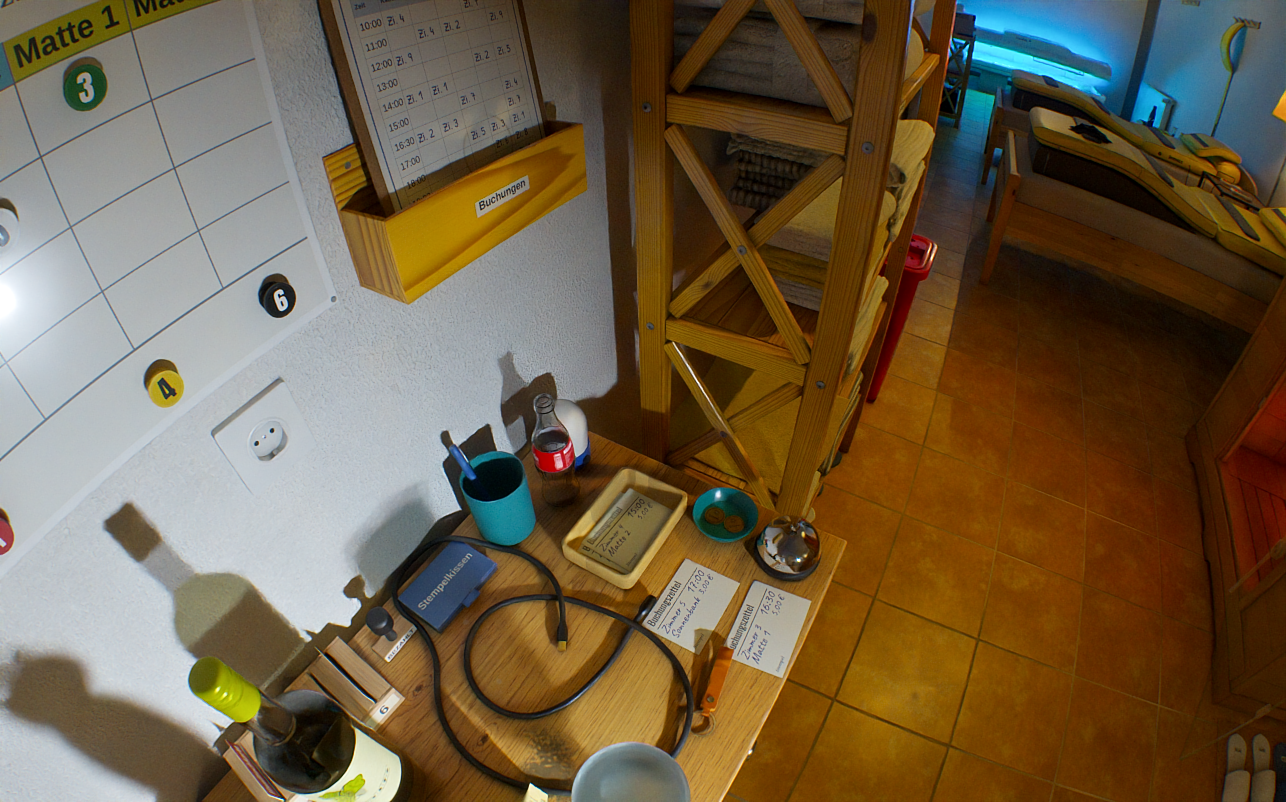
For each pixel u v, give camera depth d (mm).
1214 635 1133
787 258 796
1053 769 991
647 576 677
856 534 1572
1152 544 1415
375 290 494
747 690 564
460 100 488
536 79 561
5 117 187
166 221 314
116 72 240
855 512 1629
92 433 303
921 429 1866
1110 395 1950
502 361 740
